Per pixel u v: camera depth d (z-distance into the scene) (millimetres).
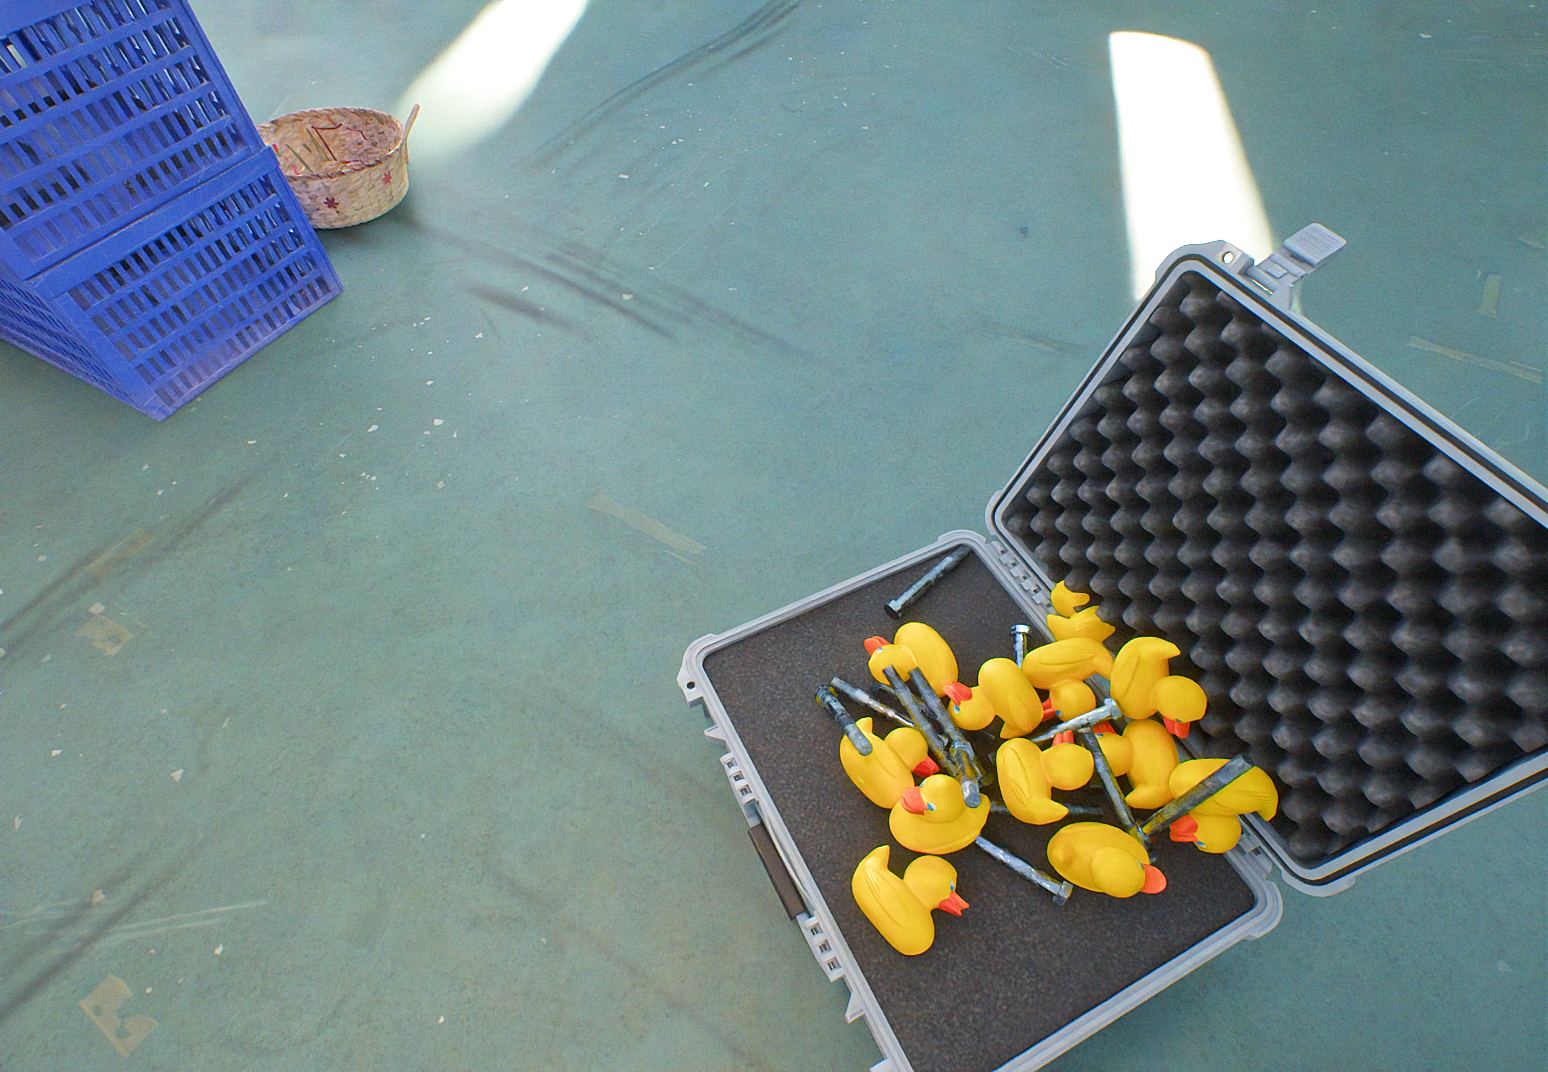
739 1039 856
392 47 2231
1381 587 697
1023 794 777
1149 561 852
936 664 877
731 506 1274
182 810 1006
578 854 969
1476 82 2030
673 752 1041
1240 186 1775
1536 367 1431
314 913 934
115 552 1239
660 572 1204
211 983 894
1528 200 1729
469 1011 874
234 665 1123
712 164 1858
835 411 1393
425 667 1117
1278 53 2136
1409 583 672
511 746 1049
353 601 1182
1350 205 1728
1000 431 1360
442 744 1052
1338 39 2178
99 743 1059
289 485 1313
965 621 974
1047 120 1952
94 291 1607
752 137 1925
